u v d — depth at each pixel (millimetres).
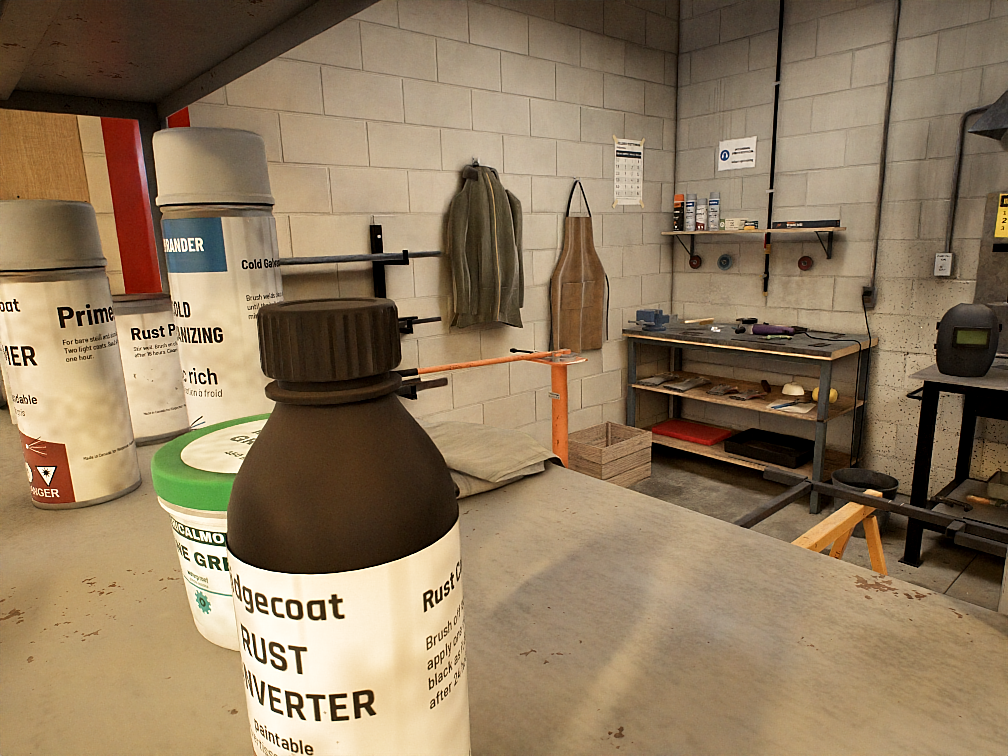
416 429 164
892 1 3306
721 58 4026
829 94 3602
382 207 2982
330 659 146
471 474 439
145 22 680
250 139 382
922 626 281
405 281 3120
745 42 3899
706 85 4129
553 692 247
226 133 370
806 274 3855
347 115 2807
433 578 155
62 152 2167
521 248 3355
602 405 4246
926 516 1667
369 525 144
